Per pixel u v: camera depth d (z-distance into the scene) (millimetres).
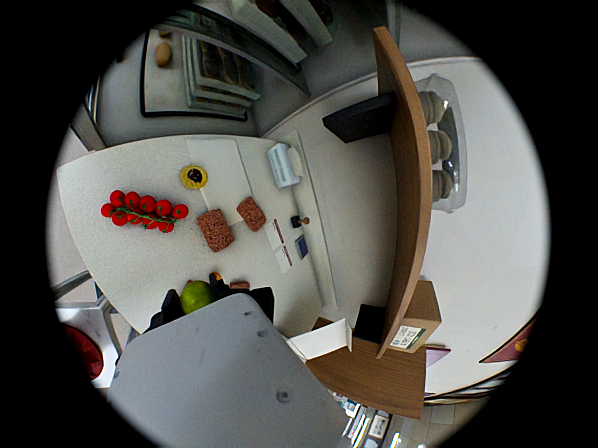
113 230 97
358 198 402
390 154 282
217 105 273
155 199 161
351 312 704
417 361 383
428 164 109
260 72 301
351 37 120
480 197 158
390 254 416
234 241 313
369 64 158
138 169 125
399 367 409
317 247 586
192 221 226
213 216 253
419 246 160
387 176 316
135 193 118
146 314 130
